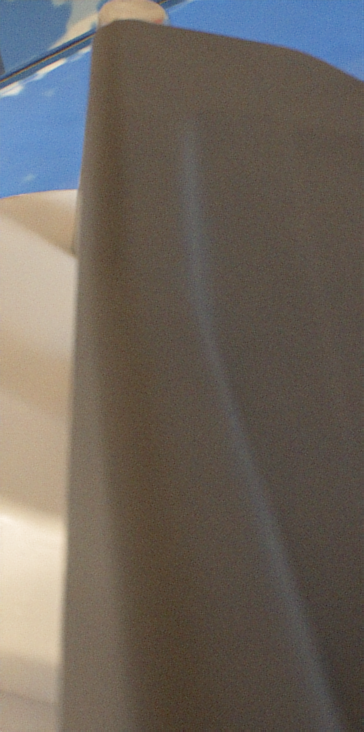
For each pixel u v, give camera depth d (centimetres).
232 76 6.2
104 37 6.4
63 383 7.9
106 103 5.7
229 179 5.4
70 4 24.6
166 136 5.4
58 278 8.7
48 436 7.5
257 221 5.2
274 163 5.6
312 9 25.6
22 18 25.1
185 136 5.5
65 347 8.2
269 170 5.5
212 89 6.0
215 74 6.1
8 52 25.2
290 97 6.1
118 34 6.3
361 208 5.4
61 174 31.1
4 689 8.1
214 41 6.5
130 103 5.6
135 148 5.2
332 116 6.0
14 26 25.1
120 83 5.8
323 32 27.0
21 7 25.1
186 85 5.9
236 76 6.2
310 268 5.0
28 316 8.4
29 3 25.0
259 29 25.9
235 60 6.4
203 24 24.8
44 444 7.5
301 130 5.8
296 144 5.7
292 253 5.1
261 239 5.1
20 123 27.1
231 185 5.4
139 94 5.7
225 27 25.3
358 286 5.0
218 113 5.8
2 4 25.3
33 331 8.3
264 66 6.4
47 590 7.4
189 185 5.1
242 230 5.1
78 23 24.5
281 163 5.6
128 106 5.6
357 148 5.8
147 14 7.8
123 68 6.0
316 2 25.3
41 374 7.9
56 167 30.5
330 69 6.6
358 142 5.9
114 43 6.2
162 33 6.5
